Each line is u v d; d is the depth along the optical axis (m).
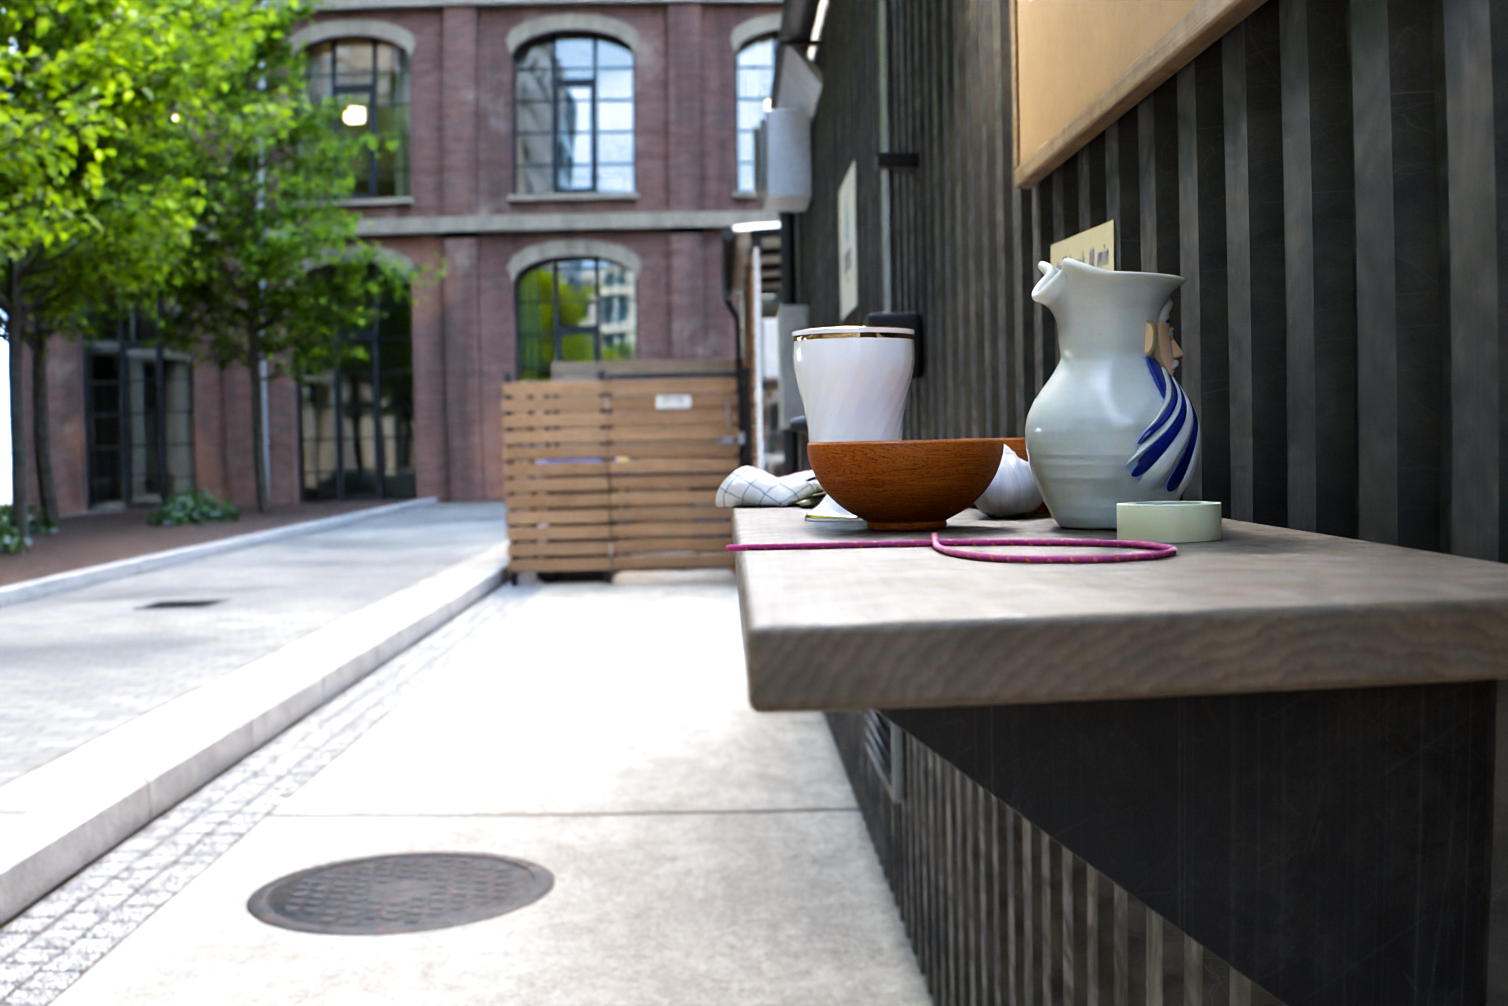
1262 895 0.674
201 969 2.943
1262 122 0.978
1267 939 0.676
